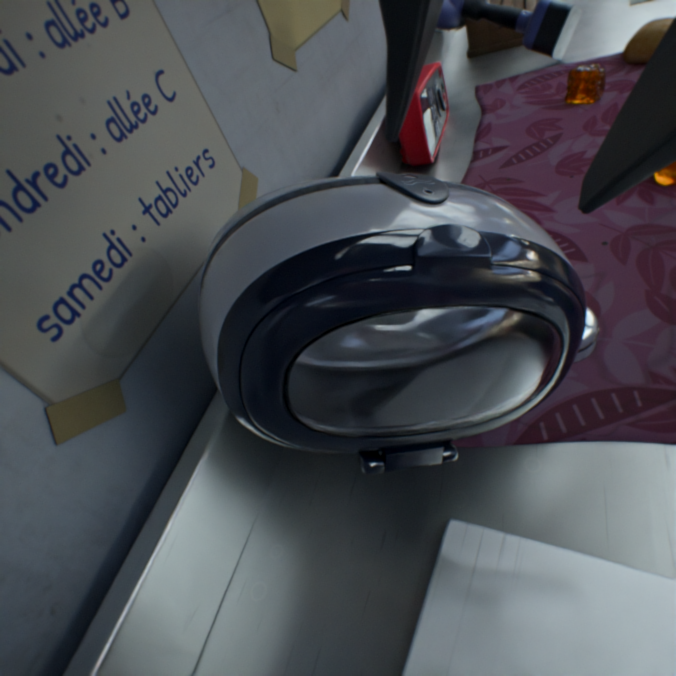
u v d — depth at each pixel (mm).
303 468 298
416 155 514
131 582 202
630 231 346
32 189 189
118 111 229
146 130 246
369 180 207
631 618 176
